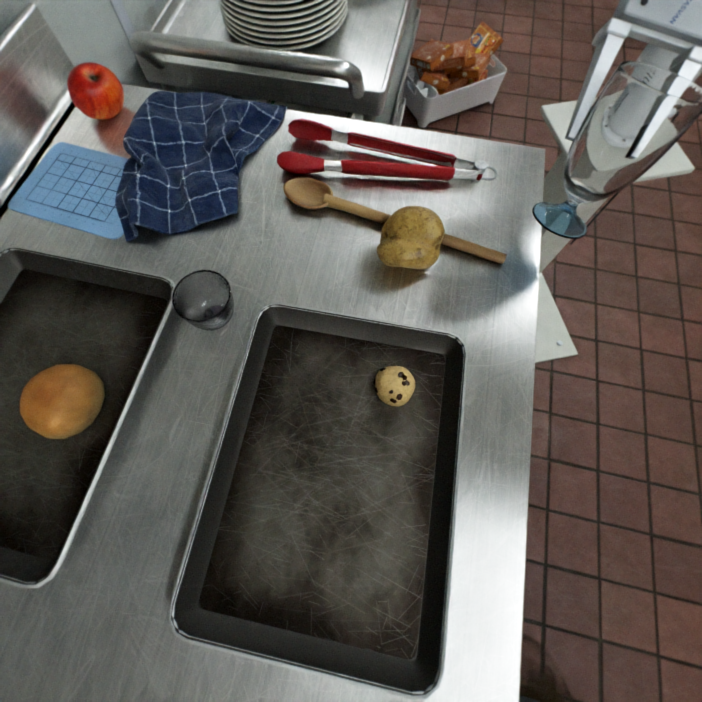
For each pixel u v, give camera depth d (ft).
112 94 1.888
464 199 1.788
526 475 1.347
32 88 1.888
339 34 2.645
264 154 1.909
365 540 1.276
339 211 1.775
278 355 1.518
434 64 5.380
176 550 1.280
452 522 1.220
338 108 2.488
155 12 2.785
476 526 1.291
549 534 3.908
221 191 1.743
